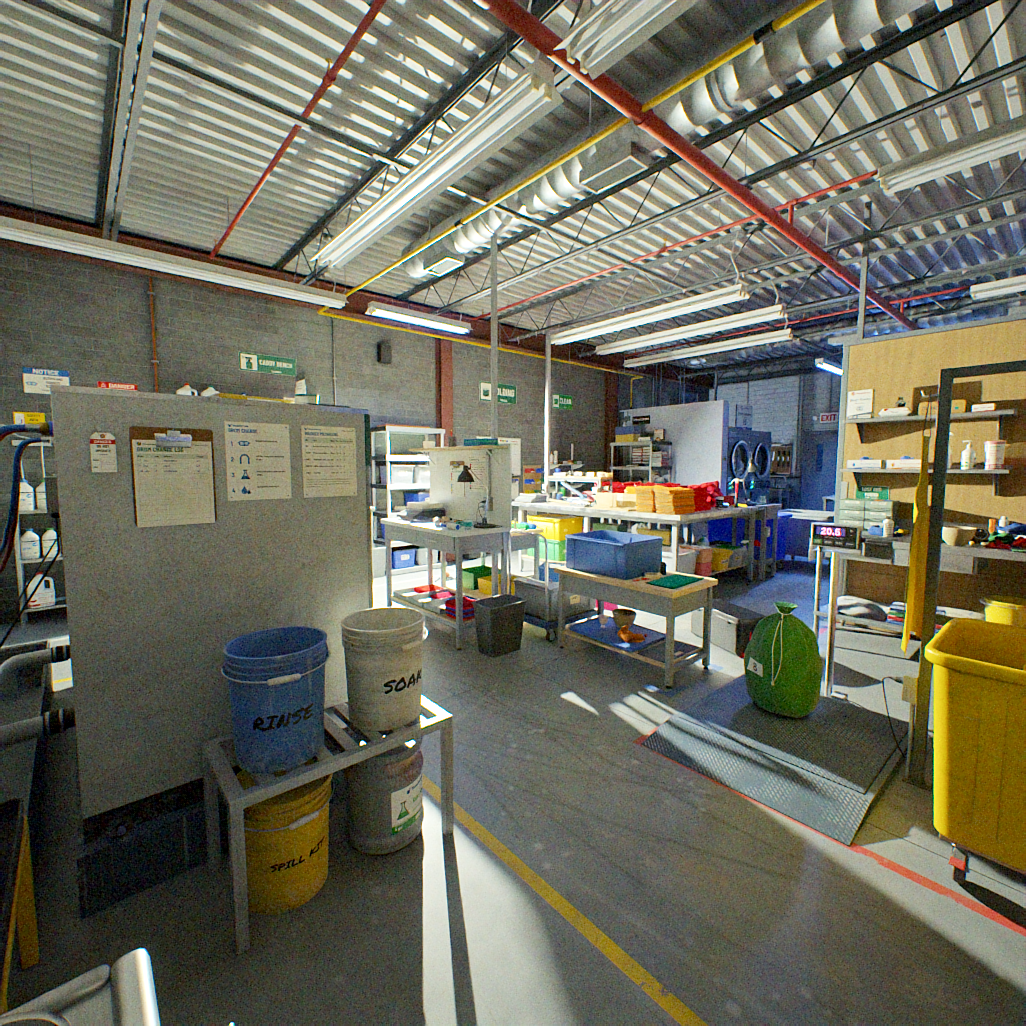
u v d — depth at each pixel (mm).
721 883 1671
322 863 1649
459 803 2066
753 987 1338
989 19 2472
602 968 1388
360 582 2119
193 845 1726
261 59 2744
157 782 1688
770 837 1878
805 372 9748
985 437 3656
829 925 1518
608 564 3470
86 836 1573
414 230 4738
